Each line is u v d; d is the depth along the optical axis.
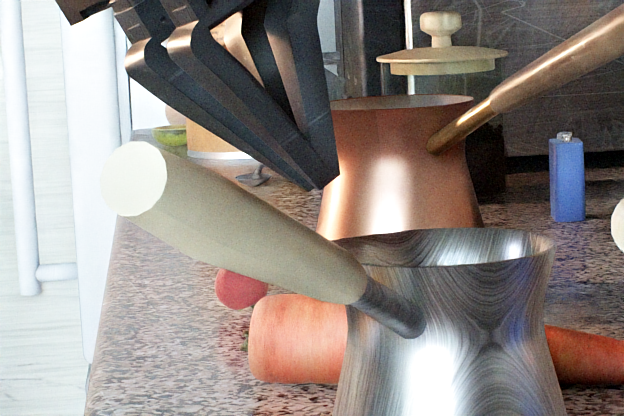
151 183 0.317
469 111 0.738
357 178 0.773
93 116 1.707
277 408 0.616
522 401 0.459
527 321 0.463
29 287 1.760
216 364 0.687
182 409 0.621
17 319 3.114
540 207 1.052
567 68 0.673
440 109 0.764
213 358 0.698
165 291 0.845
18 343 3.120
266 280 0.373
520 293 0.458
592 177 1.173
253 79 0.582
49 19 3.044
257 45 0.621
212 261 0.348
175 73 0.607
